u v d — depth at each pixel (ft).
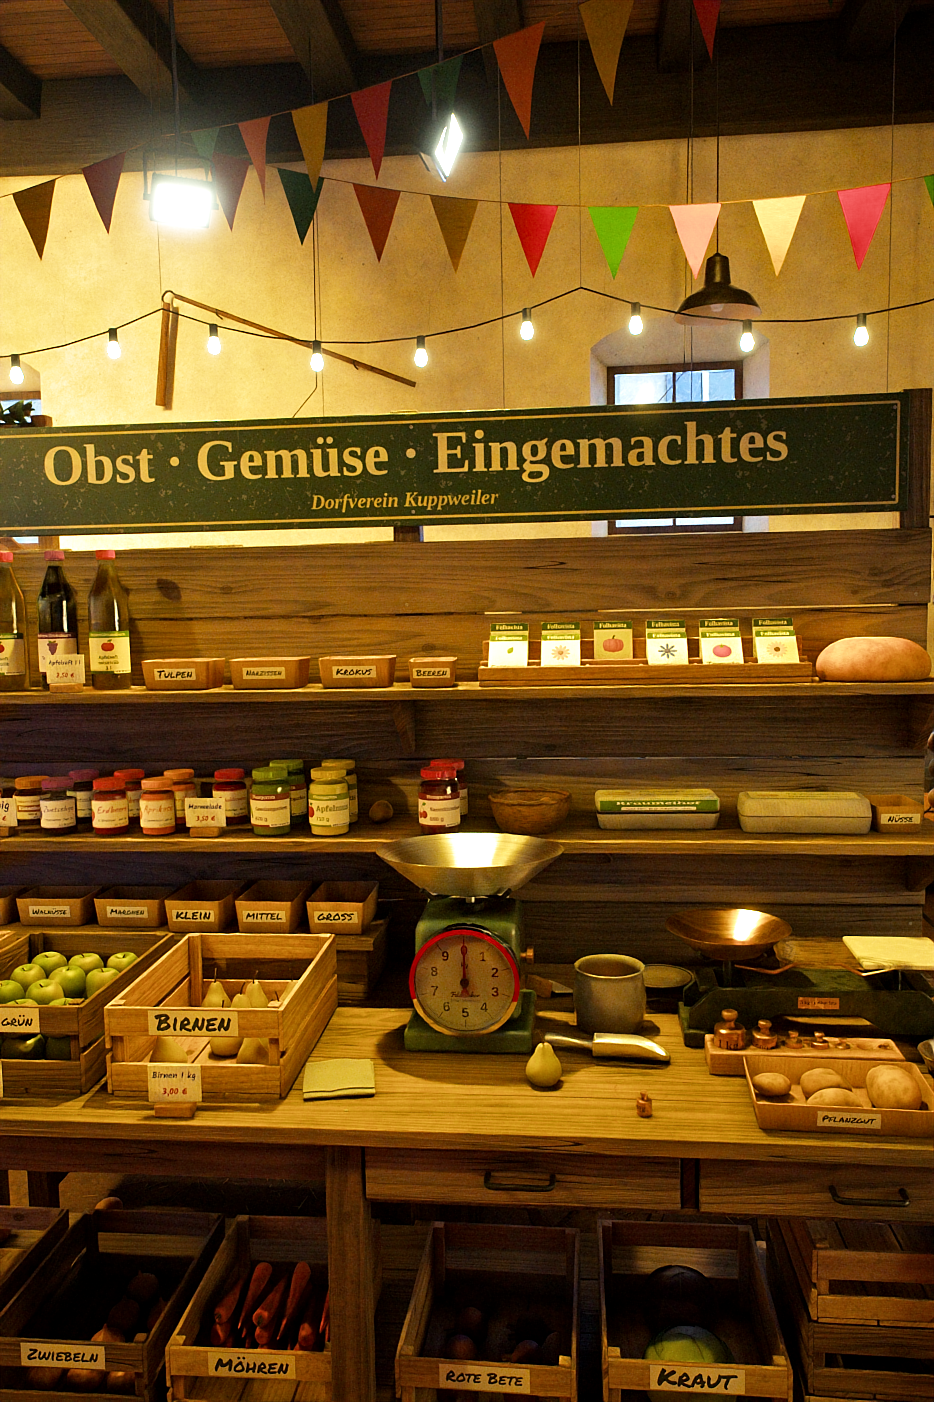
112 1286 7.335
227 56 19.518
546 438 7.483
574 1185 5.413
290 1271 7.305
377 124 10.459
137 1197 9.688
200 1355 6.014
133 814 7.743
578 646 7.283
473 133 19.528
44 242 13.123
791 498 7.347
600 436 7.443
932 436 19.582
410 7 18.044
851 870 7.554
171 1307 6.407
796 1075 5.797
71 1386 6.296
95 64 19.734
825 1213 5.290
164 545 21.291
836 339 19.626
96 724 8.046
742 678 6.995
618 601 7.549
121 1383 6.264
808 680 6.950
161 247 20.793
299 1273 6.770
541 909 7.821
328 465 7.663
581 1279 7.338
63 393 21.245
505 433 7.510
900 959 6.198
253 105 19.898
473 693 7.062
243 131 11.785
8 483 7.928
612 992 6.430
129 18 16.961
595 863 7.727
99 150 20.278
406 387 20.508
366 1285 5.617
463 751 7.769
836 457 7.291
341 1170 5.546
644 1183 5.374
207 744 7.969
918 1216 5.242
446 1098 5.729
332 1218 5.576
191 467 7.771
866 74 18.743
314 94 19.762
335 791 7.186
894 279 19.441
